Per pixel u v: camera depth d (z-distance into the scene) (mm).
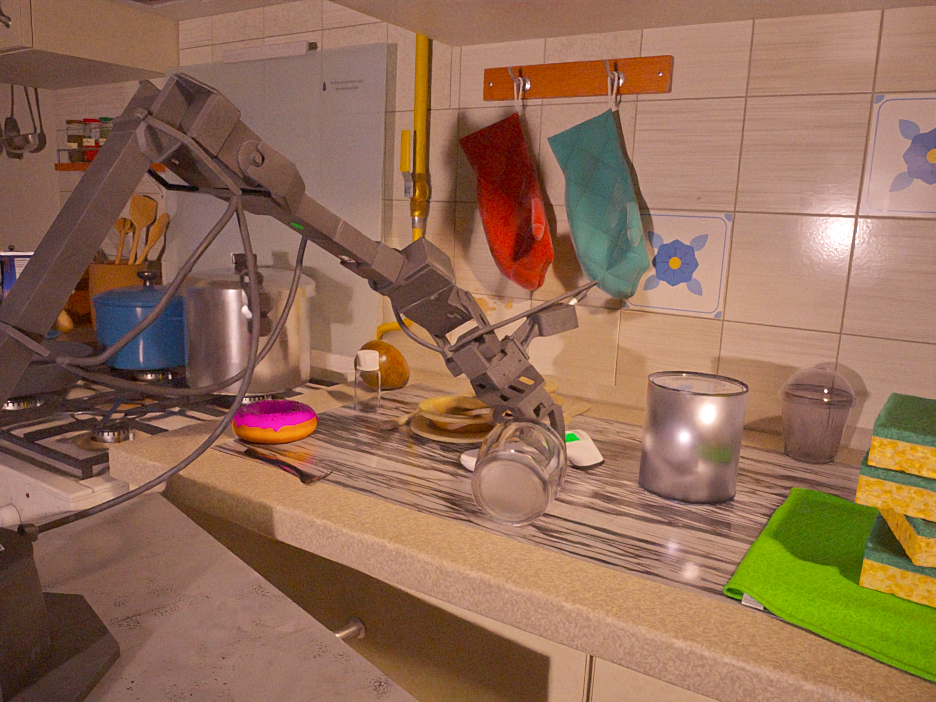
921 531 519
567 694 588
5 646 434
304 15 1348
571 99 1100
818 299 961
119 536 679
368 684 483
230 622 547
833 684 463
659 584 585
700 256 1034
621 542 656
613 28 1030
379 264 664
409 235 1298
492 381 791
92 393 1288
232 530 786
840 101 911
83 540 667
